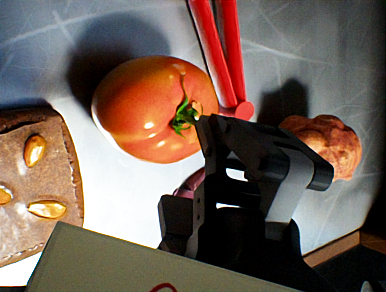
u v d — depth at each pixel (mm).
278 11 492
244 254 225
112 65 417
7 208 383
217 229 252
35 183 390
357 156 496
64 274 104
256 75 498
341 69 558
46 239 408
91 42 402
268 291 116
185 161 480
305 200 583
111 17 406
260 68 498
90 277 105
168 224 324
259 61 496
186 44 448
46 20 380
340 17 537
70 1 386
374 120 610
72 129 413
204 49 450
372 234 641
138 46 424
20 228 393
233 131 263
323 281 218
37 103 393
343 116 580
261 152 230
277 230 232
